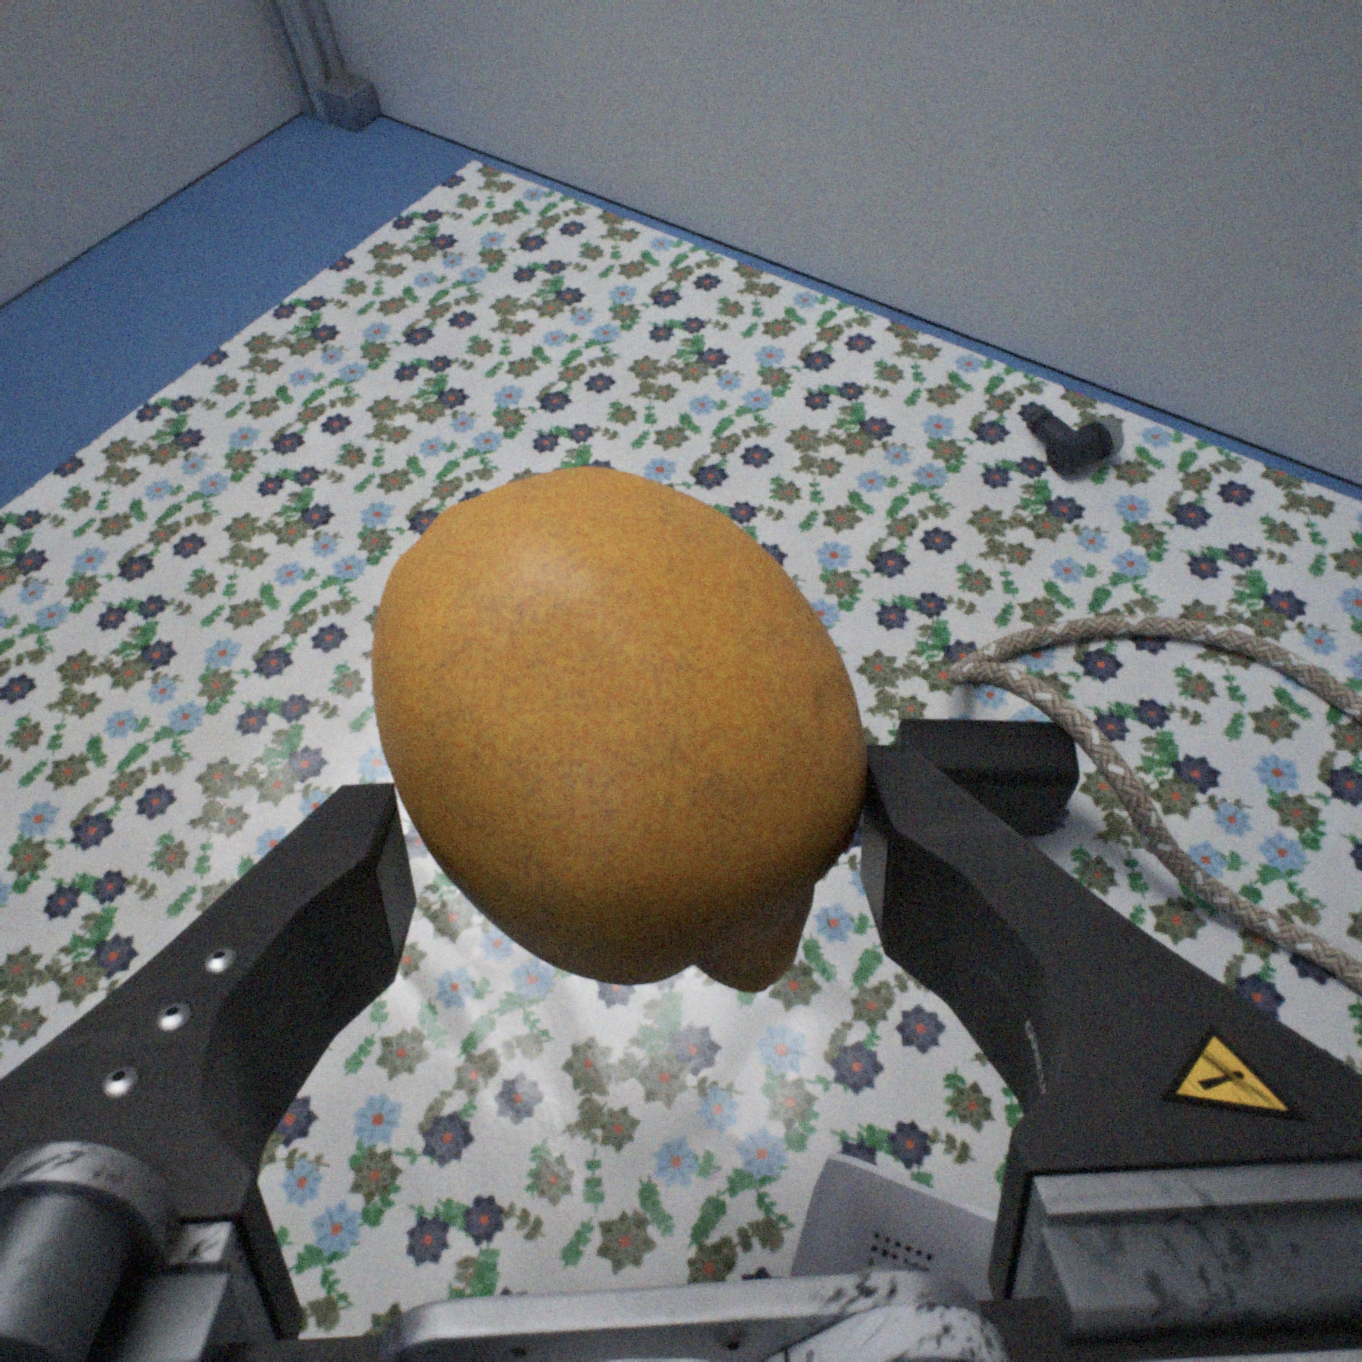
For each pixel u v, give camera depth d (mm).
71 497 577
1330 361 489
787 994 403
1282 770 441
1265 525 513
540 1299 83
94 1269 92
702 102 597
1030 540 517
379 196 721
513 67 666
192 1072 119
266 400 611
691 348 611
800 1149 373
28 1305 86
